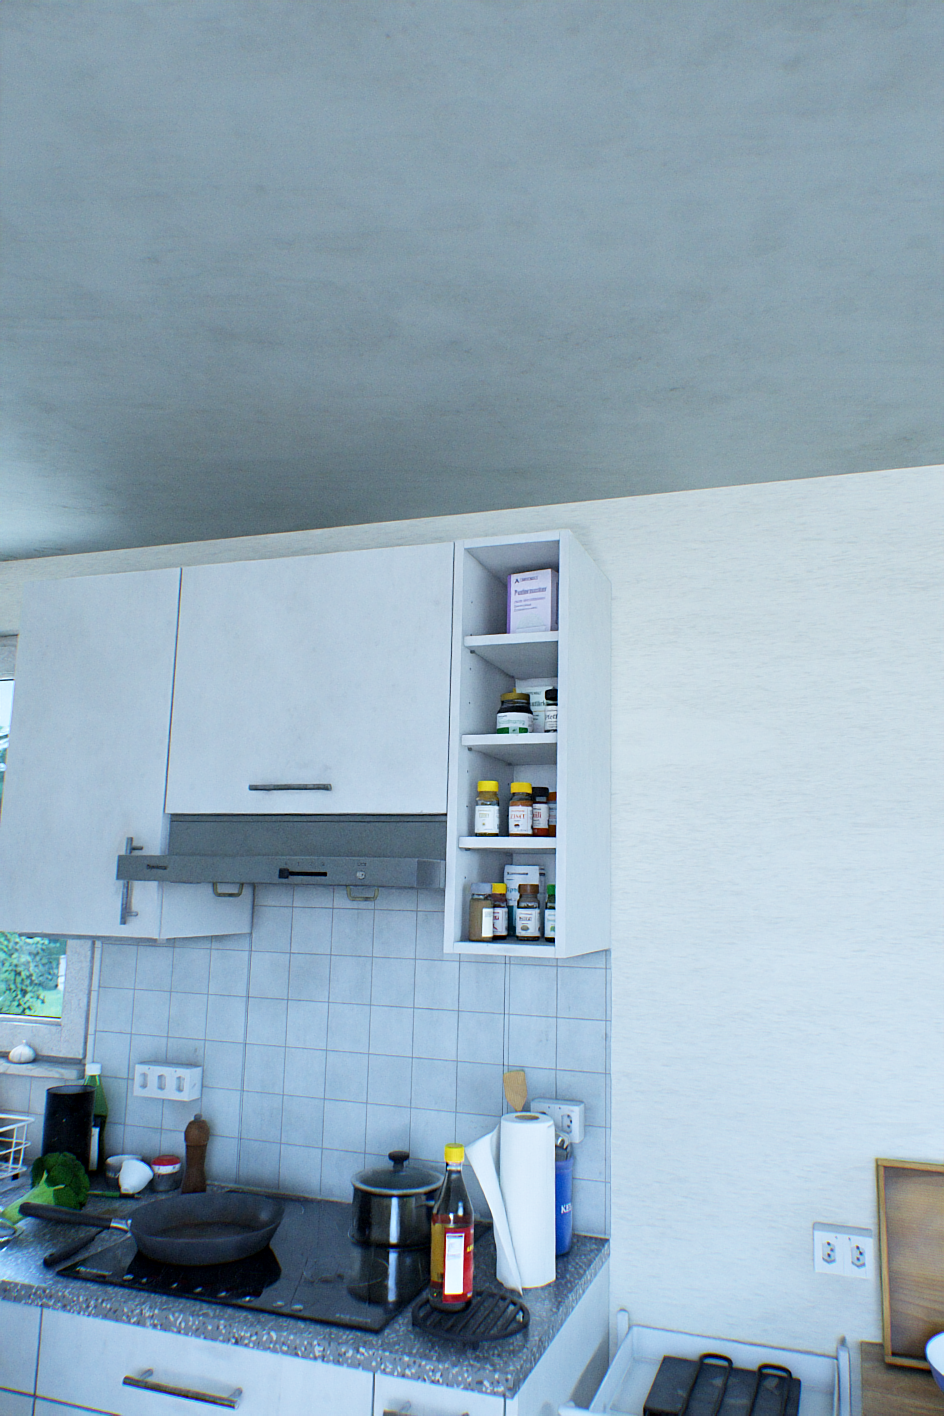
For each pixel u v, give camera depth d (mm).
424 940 2206
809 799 1998
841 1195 1871
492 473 2111
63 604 2230
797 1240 1883
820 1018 1930
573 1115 1999
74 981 2528
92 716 2156
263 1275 1740
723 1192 1938
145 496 2283
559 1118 2007
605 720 2095
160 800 2066
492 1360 1461
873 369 1657
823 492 2083
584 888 1886
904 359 1624
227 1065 2314
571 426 1887
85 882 2095
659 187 1240
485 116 1132
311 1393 1537
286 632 2031
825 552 2063
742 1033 1971
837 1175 1878
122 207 1300
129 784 2098
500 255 1381
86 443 2011
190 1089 2290
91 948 2528
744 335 1565
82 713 2166
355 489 2214
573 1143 2035
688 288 1446
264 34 1029
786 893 1985
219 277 1447
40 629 2240
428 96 1105
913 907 1907
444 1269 1577
